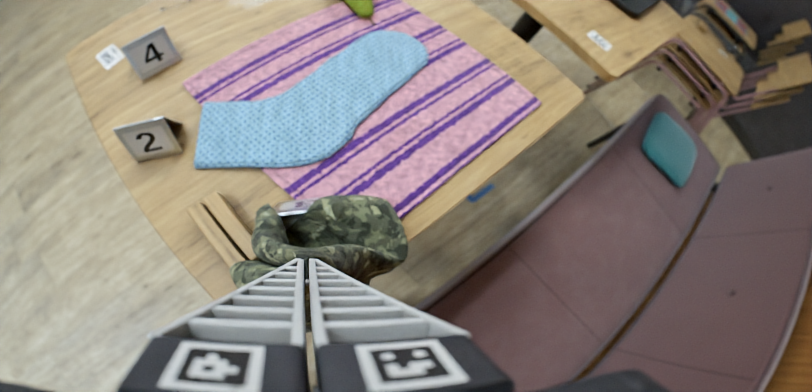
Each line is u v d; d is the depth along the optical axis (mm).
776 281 453
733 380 351
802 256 436
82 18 1069
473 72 468
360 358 63
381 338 84
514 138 453
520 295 676
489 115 450
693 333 525
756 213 666
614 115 1530
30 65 935
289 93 389
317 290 110
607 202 798
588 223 766
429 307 633
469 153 425
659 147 866
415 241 1129
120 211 924
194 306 902
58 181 876
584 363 656
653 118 924
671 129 908
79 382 671
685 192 888
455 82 455
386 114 417
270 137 368
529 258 705
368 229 316
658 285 904
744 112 1687
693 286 649
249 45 407
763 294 458
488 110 453
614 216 790
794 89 716
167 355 51
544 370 633
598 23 602
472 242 1170
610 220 784
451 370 60
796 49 1102
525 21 884
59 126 927
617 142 875
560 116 485
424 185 400
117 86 351
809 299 385
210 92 376
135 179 327
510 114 459
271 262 228
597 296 714
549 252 720
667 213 841
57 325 720
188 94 372
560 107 491
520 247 708
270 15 434
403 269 1092
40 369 621
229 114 365
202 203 322
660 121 909
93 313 787
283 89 398
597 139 1351
